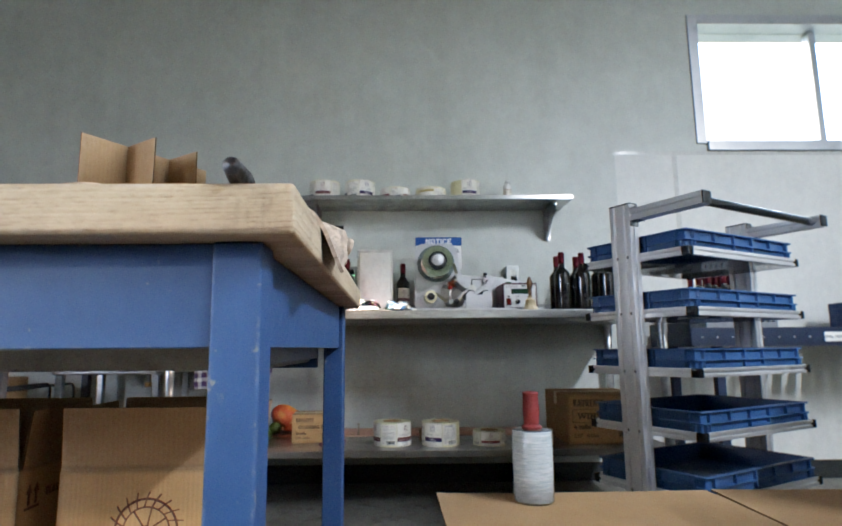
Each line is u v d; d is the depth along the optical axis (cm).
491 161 330.0
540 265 321.3
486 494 106.0
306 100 333.8
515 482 101.3
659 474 171.7
